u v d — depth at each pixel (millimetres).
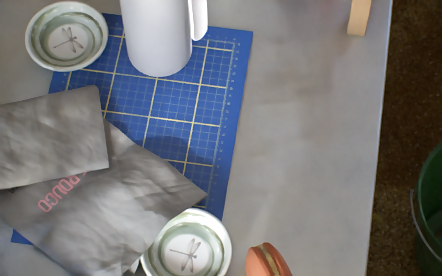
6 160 1184
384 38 1280
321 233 1170
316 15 1295
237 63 1262
